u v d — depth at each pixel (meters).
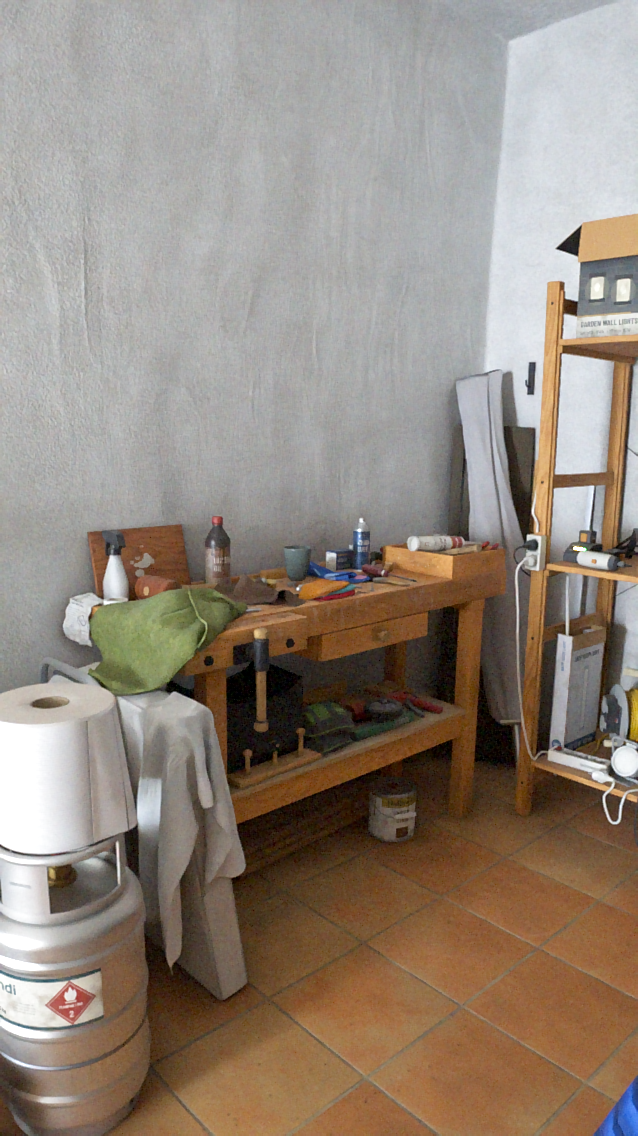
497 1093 1.571
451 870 2.416
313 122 2.474
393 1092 1.574
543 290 3.045
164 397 2.286
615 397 2.826
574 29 2.806
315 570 2.501
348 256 2.679
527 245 3.072
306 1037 1.724
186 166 2.212
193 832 1.601
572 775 2.602
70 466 2.121
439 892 2.297
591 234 2.398
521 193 3.060
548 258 3.013
